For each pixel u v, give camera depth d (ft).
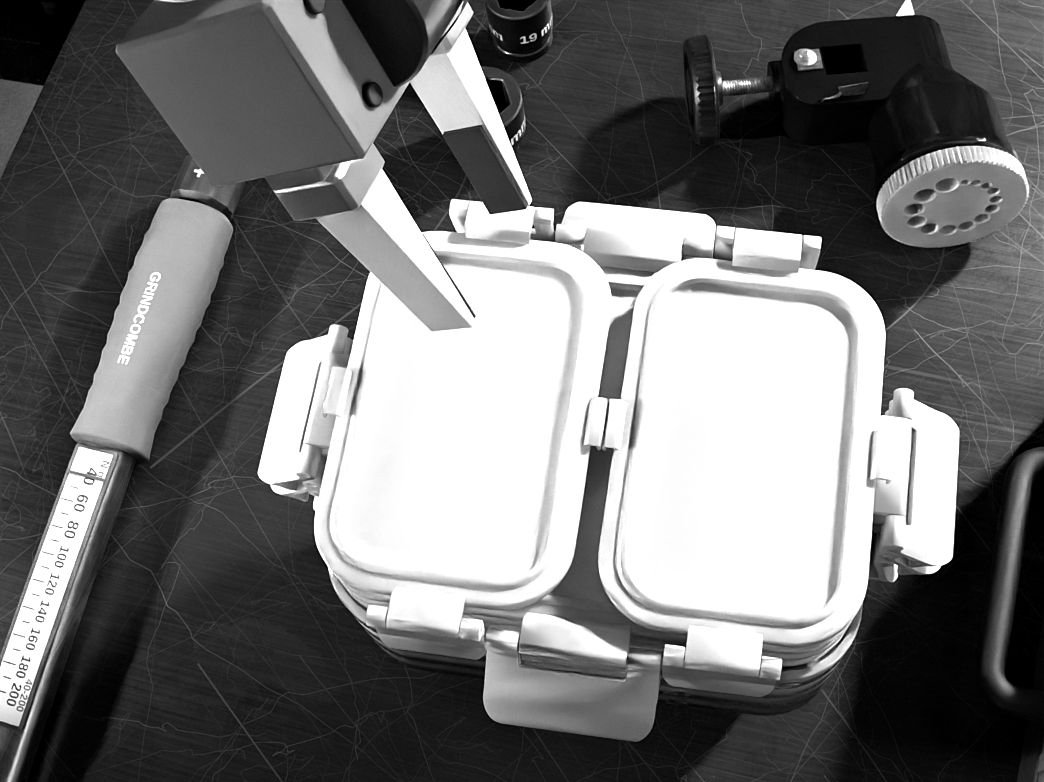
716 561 1.373
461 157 1.348
